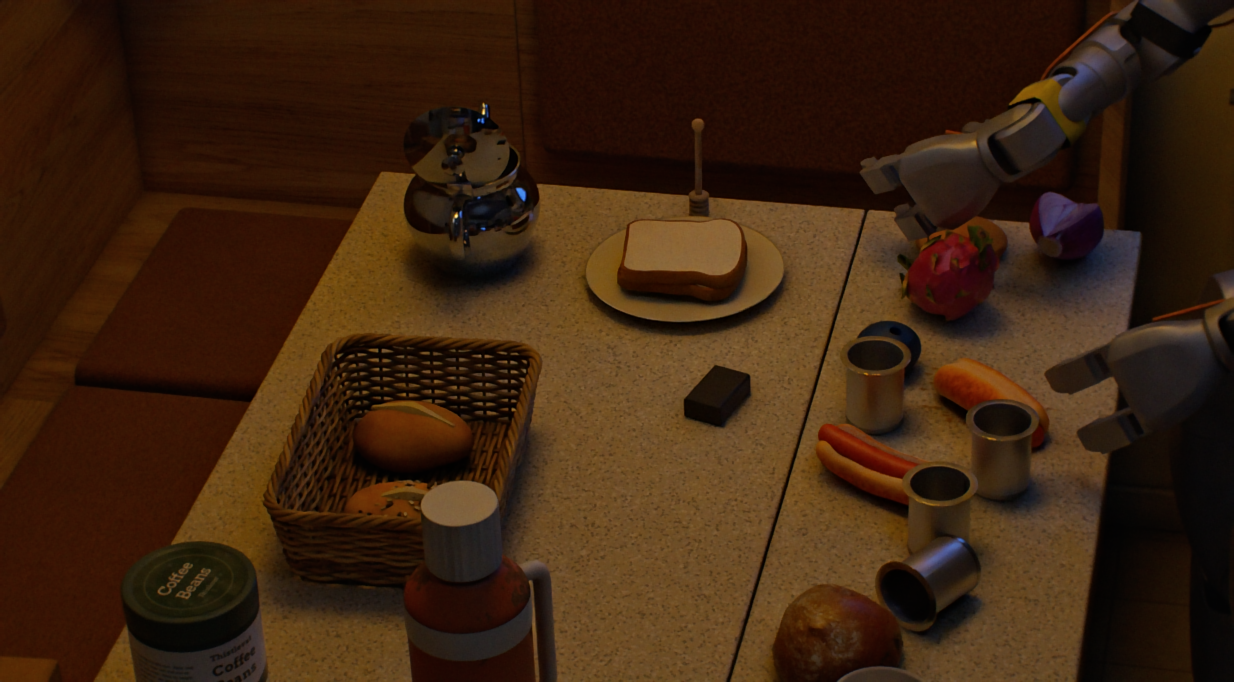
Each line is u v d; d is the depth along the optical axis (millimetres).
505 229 2852
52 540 3059
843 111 3407
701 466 2628
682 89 3439
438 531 2093
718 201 3006
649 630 2441
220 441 3194
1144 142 3468
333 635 2452
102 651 2905
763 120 3435
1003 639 2414
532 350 2641
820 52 3379
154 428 3220
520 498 2599
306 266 3484
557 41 3445
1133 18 2806
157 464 3164
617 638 2434
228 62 3598
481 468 2627
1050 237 2842
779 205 2995
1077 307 2818
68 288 3514
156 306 3424
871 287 2861
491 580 2122
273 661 2427
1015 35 3318
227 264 3495
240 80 3609
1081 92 2754
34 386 3372
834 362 2756
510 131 3565
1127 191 3509
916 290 2785
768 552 2522
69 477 3150
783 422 2679
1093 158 3414
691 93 3439
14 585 2999
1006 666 2386
